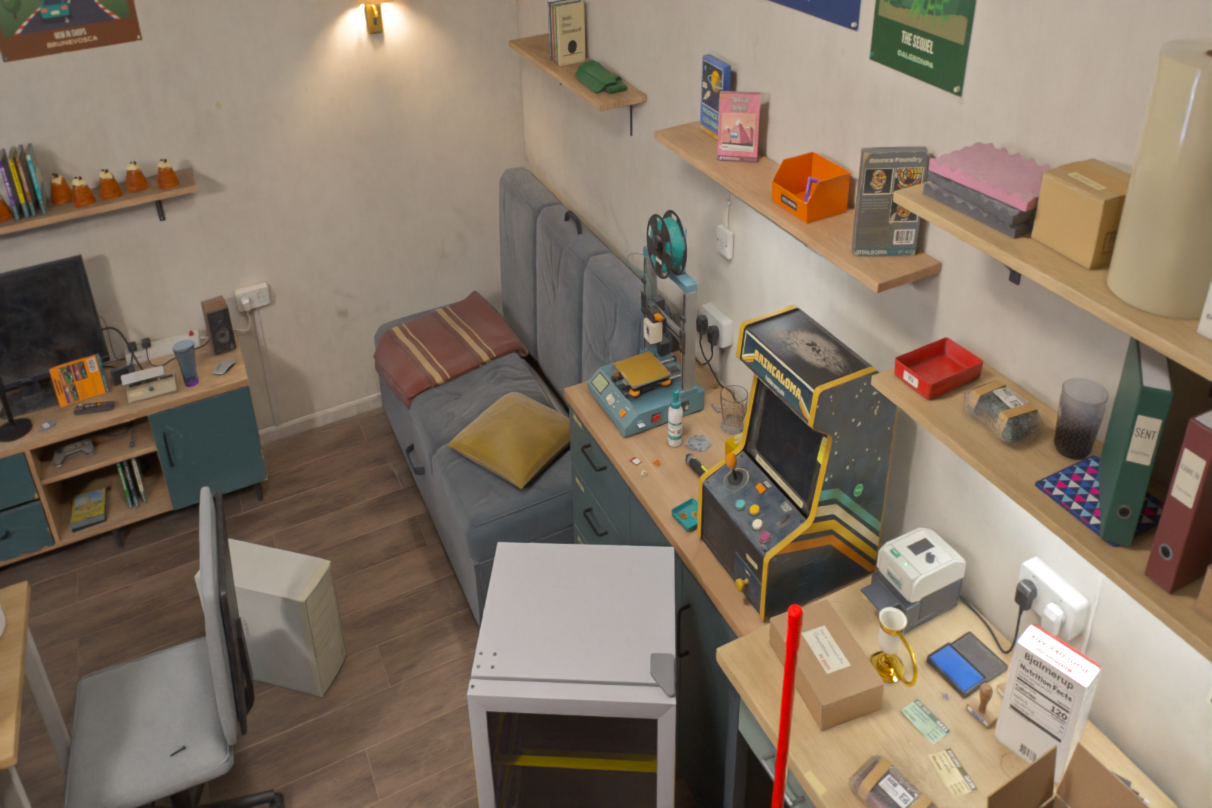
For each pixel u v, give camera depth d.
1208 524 1.443
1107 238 1.525
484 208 4.509
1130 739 1.869
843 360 2.142
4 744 2.173
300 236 4.168
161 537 3.968
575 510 3.285
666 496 2.651
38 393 3.789
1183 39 1.388
